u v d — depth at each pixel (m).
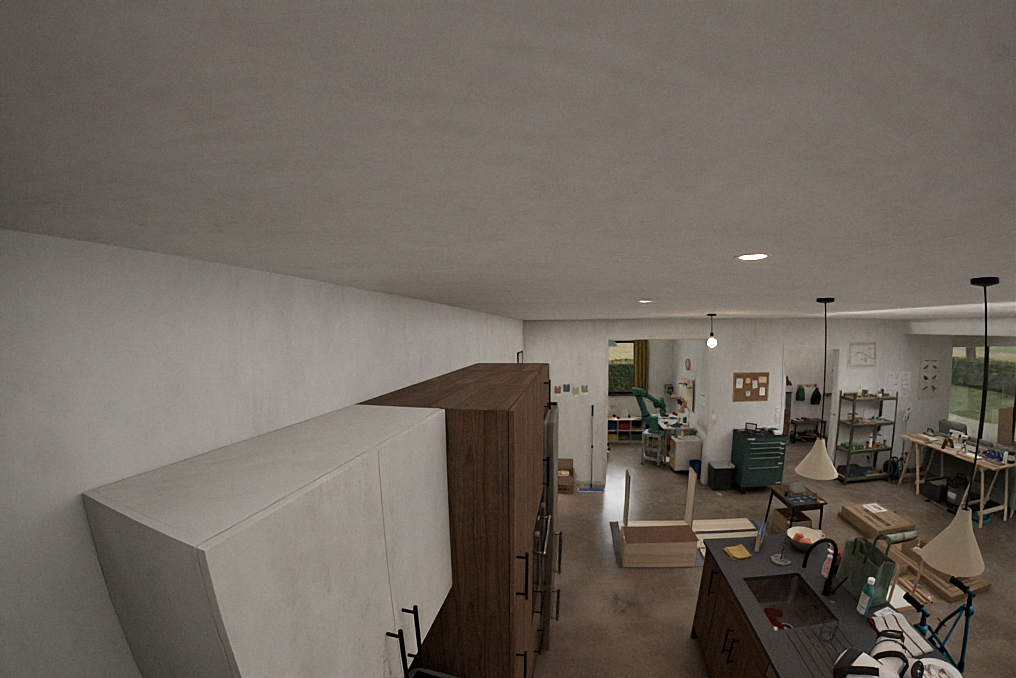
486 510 1.230
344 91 0.226
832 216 0.445
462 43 0.188
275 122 0.252
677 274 1.090
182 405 0.657
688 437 6.101
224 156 0.291
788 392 6.913
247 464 0.659
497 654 1.246
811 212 0.442
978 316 2.802
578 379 5.766
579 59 0.202
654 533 3.626
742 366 5.249
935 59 0.122
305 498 0.557
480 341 3.194
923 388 4.517
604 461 5.713
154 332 0.597
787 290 1.415
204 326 0.718
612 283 1.333
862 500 4.005
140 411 0.562
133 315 0.552
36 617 0.300
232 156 0.294
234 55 0.170
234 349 0.803
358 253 0.762
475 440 1.229
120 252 0.518
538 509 2.097
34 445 0.362
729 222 0.531
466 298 1.904
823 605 1.515
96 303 0.478
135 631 0.424
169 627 0.394
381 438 0.883
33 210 0.291
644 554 3.470
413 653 0.902
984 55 0.098
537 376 2.110
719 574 2.097
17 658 0.245
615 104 0.250
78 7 0.095
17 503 0.320
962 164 0.218
